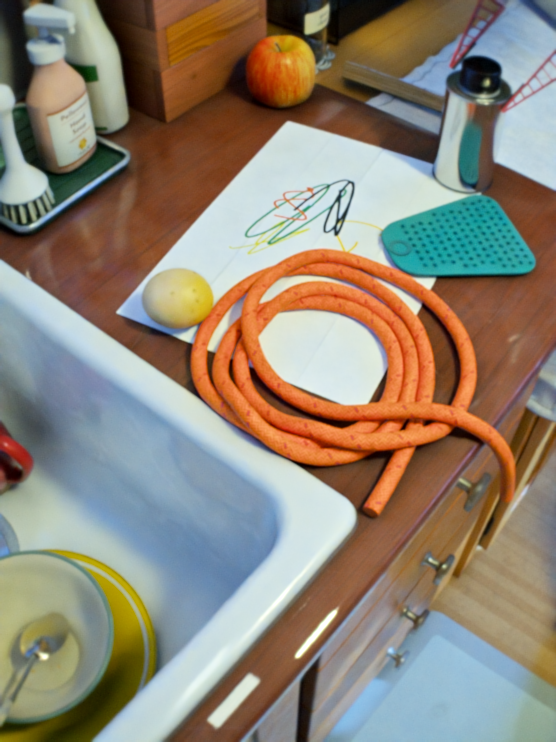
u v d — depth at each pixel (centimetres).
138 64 74.0
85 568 66.3
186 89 76.9
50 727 58.2
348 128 76.8
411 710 126.5
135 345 59.3
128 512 70.1
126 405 57.7
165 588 66.9
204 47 75.4
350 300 60.7
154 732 40.7
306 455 51.5
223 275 63.7
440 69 90.3
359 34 97.4
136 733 40.7
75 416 66.6
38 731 57.9
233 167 72.8
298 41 76.2
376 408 52.7
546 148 80.9
